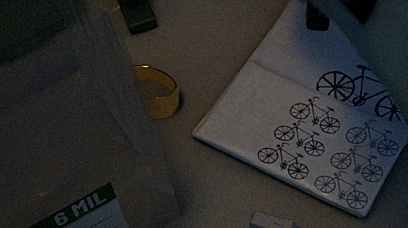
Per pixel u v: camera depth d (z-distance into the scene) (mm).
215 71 1004
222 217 907
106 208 832
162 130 970
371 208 895
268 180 924
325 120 938
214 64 1009
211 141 934
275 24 1016
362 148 912
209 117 950
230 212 909
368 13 316
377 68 315
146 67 989
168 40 1034
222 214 909
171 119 976
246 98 960
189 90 994
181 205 919
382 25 302
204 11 1051
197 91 992
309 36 999
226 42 1023
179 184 932
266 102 956
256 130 938
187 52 1022
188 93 992
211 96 986
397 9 294
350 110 936
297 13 1018
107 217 843
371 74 967
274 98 957
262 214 819
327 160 911
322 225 891
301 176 901
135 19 1033
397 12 294
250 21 1036
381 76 316
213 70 1005
